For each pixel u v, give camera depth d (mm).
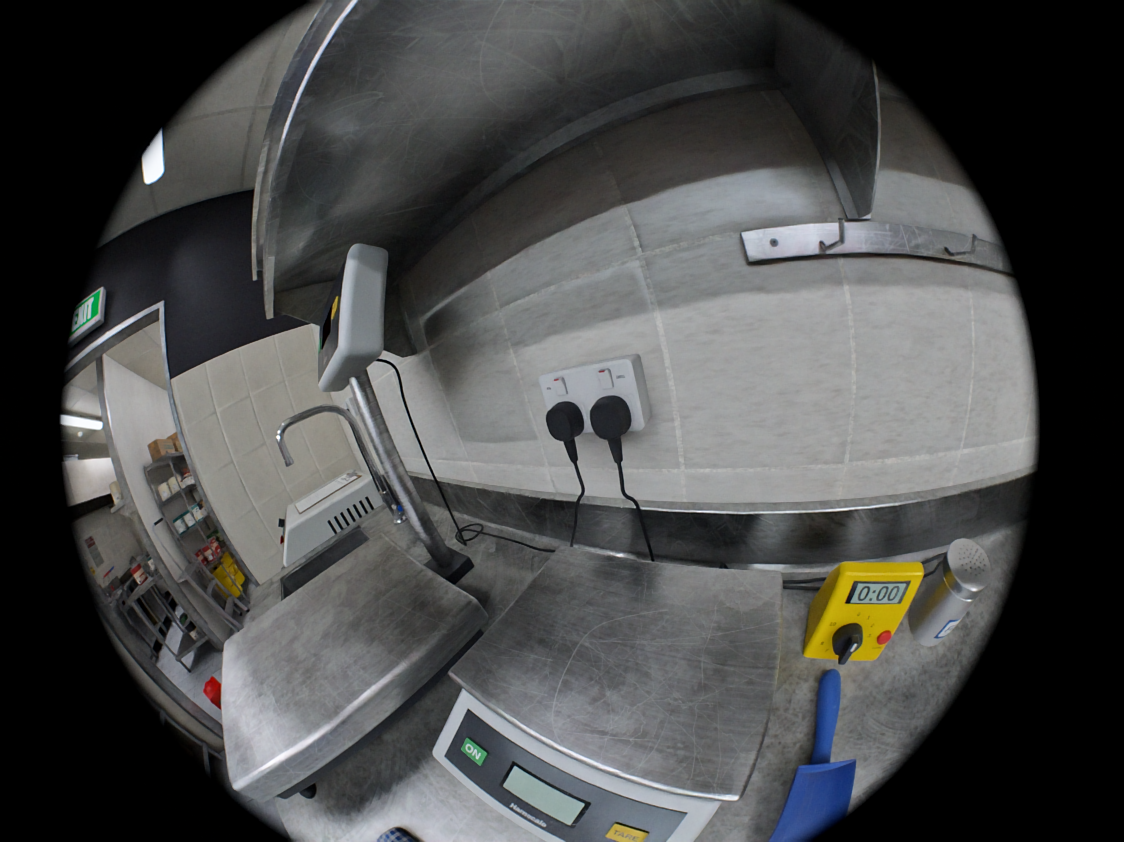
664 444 309
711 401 259
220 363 628
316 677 137
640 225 222
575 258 275
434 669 195
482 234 323
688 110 126
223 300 587
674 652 145
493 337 388
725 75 73
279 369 907
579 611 212
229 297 613
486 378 429
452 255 366
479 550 497
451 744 122
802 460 216
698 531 302
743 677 101
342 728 95
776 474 239
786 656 142
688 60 70
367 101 78
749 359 220
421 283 430
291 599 260
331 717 97
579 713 119
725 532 280
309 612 237
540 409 393
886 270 91
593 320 297
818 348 172
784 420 217
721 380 244
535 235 286
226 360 655
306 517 672
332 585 298
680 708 101
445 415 540
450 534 574
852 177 63
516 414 424
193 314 448
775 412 221
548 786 78
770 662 100
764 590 157
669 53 67
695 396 267
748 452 252
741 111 98
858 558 171
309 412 502
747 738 59
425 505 753
